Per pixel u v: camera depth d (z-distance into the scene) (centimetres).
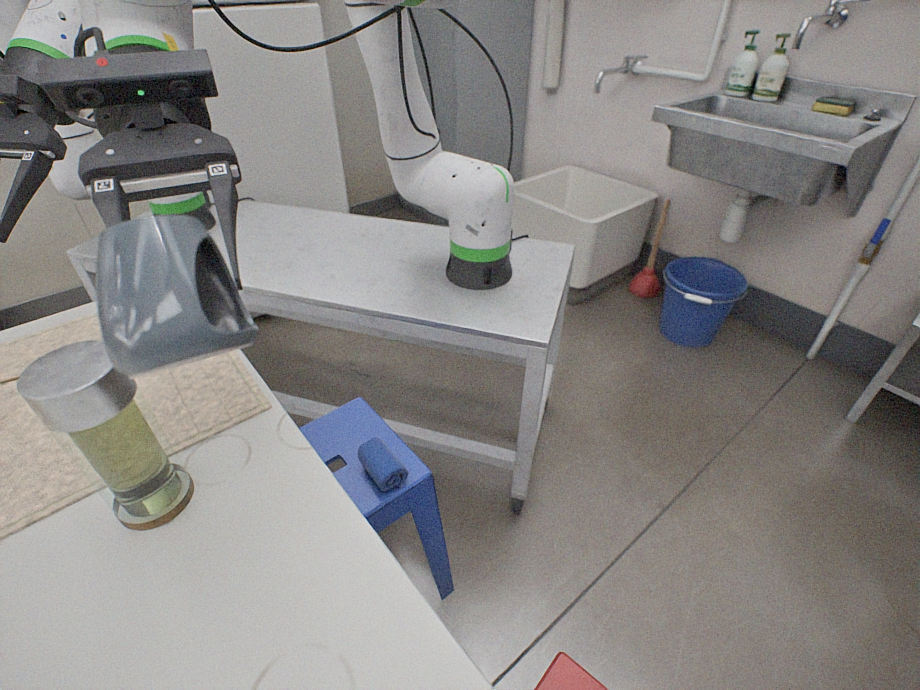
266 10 144.9
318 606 38.9
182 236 30.9
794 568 115.3
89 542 43.1
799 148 122.8
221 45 141.9
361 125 249.9
